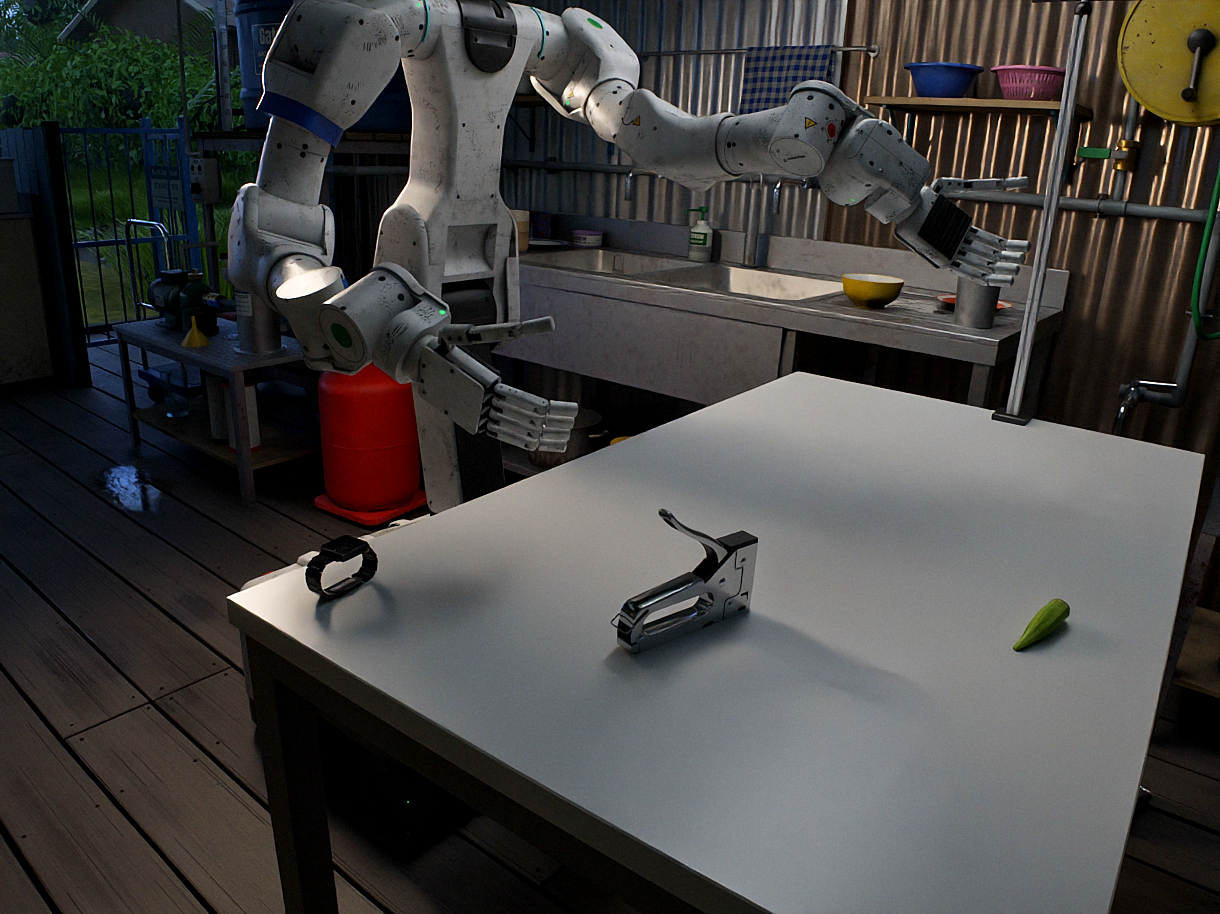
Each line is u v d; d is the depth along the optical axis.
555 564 0.932
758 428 1.425
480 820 1.602
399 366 0.892
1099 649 0.801
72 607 2.239
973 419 1.531
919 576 0.937
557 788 0.603
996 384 2.393
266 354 2.886
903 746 0.659
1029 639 0.798
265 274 1.043
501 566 0.922
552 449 0.920
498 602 0.849
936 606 0.873
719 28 2.653
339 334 0.907
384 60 1.133
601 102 1.343
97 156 17.293
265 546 2.645
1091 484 1.235
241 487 2.892
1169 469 1.314
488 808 0.669
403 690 0.704
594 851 0.604
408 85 1.296
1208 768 1.787
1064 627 0.839
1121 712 0.705
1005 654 0.789
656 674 0.742
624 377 2.406
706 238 2.754
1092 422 2.251
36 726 1.773
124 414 3.830
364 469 2.741
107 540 2.626
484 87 1.295
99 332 5.451
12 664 1.975
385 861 1.492
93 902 1.358
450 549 0.955
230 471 3.226
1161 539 1.053
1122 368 2.167
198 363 2.894
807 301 2.106
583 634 0.800
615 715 0.686
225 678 1.985
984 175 2.278
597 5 2.917
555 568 0.923
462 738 0.650
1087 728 0.684
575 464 1.228
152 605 2.275
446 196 1.320
